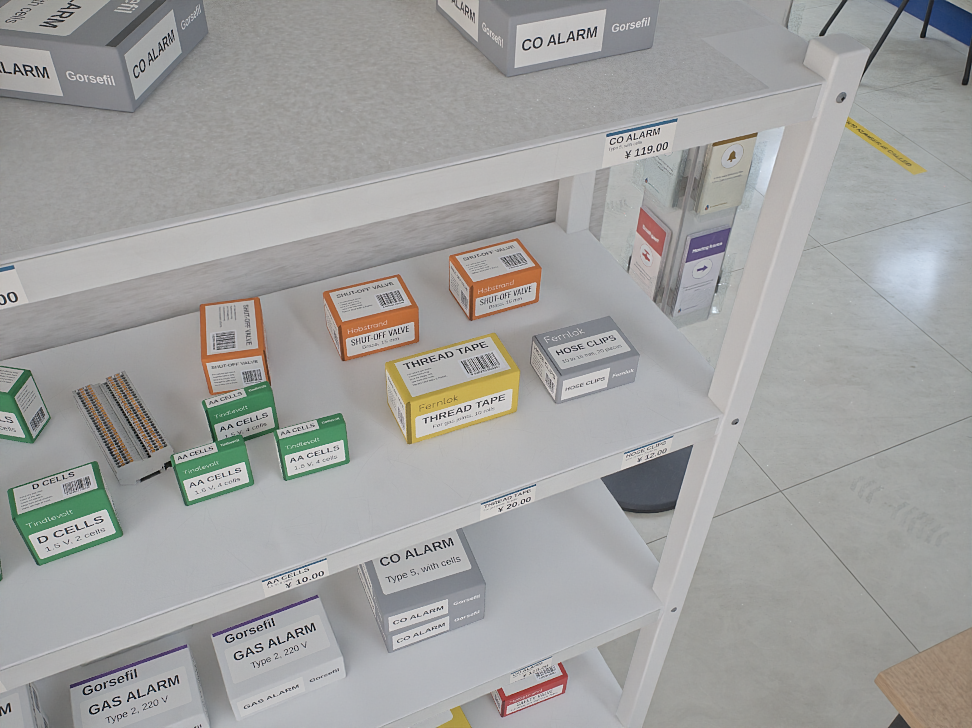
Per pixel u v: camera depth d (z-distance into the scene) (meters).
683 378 0.943
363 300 0.941
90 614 0.730
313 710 1.043
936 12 4.395
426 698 1.057
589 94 0.637
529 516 1.248
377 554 0.806
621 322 1.004
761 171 3.452
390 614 1.036
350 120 0.602
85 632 0.718
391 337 0.949
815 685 1.968
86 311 0.957
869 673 1.992
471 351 0.879
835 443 2.472
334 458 0.835
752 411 2.549
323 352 0.955
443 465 0.851
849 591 2.140
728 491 2.343
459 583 1.065
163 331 0.971
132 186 0.539
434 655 1.096
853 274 3.012
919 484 2.378
